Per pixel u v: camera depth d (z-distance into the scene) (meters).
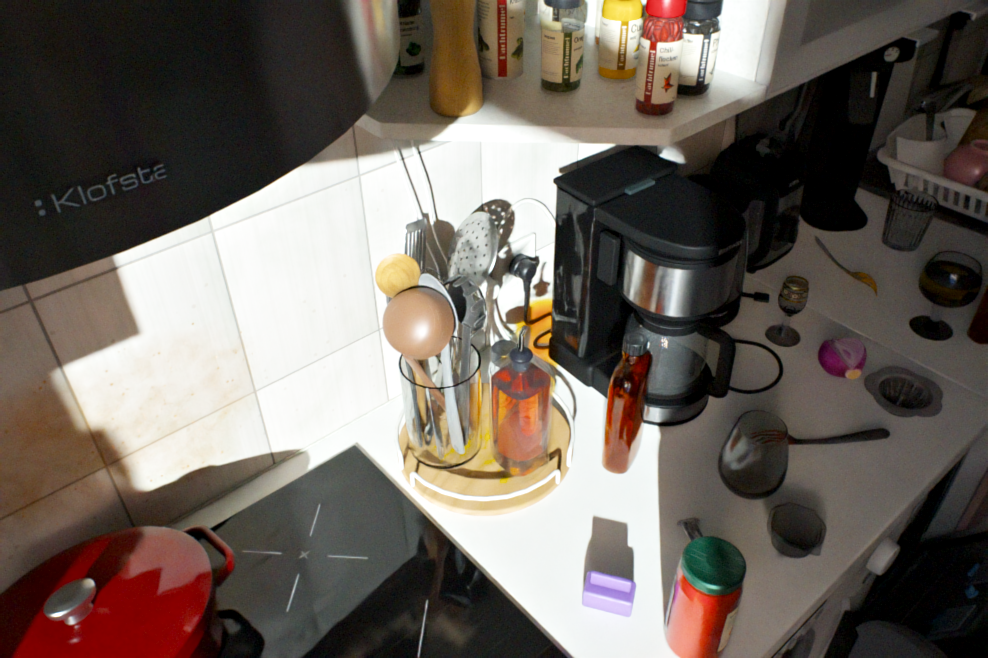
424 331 0.922
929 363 1.329
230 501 1.124
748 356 1.348
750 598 0.997
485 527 1.085
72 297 0.857
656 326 1.141
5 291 0.808
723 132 1.548
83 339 0.887
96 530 1.020
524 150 1.207
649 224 1.058
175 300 0.940
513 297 1.358
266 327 1.045
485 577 1.019
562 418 1.224
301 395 1.143
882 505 1.105
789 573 1.024
